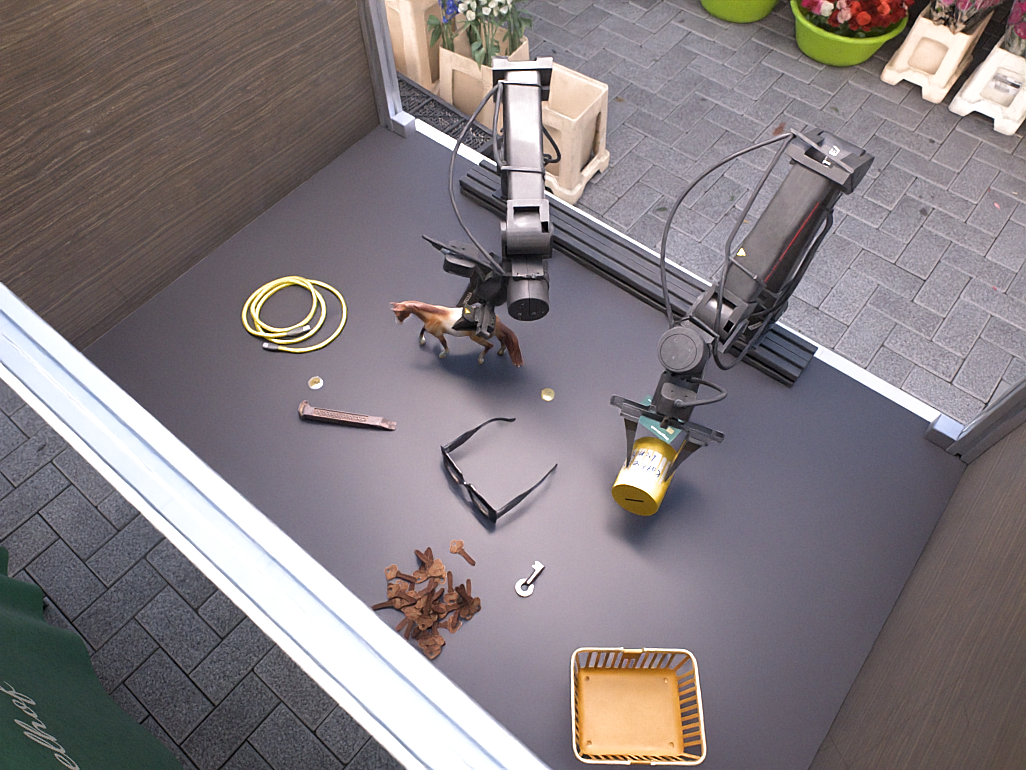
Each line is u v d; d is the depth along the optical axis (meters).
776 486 1.171
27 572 1.866
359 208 1.492
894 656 0.936
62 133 1.072
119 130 1.140
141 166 1.205
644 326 1.335
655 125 2.716
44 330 0.511
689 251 2.398
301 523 1.144
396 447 1.211
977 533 0.942
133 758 1.262
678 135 2.688
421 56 2.592
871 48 2.786
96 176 1.152
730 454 1.200
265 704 1.696
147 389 1.272
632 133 2.696
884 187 2.543
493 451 1.206
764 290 1.133
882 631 1.046
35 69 0.994
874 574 1.096
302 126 1.442
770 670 1.027
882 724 0.831
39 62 0.994
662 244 1.005
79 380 0.490
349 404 1.254
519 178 1.001
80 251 1.202
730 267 0.981
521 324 1.339
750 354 1.268
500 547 1.122
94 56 1.047
